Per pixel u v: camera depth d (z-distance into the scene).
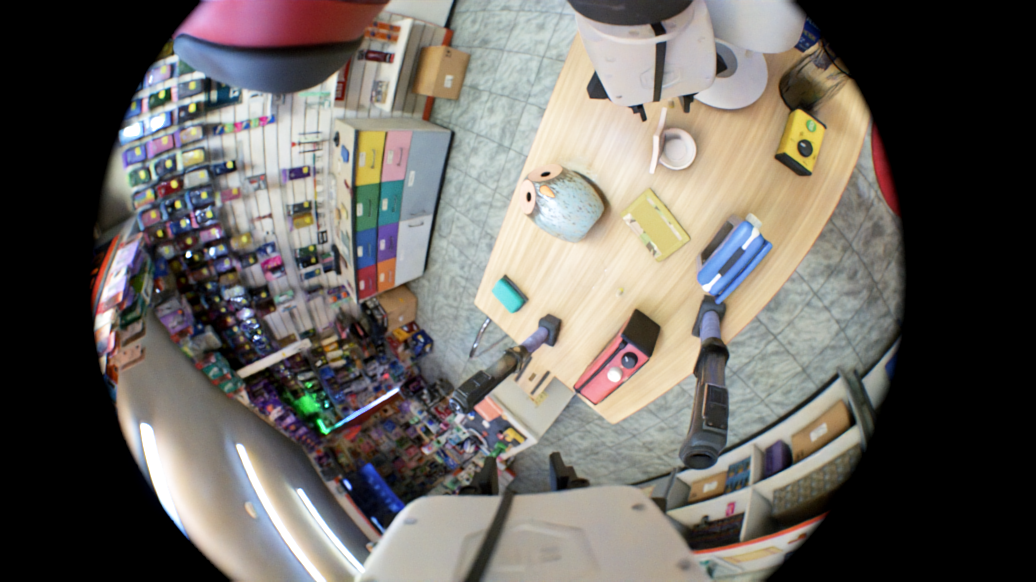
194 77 0.417
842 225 0.449
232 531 0.326
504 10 1.151
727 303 0.368
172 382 0.570
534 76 1.274
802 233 0.232
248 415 1.522
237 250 1.305
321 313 2.393
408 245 2.226
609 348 0.455
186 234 0.826
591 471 2.122
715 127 0.289
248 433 1.296
